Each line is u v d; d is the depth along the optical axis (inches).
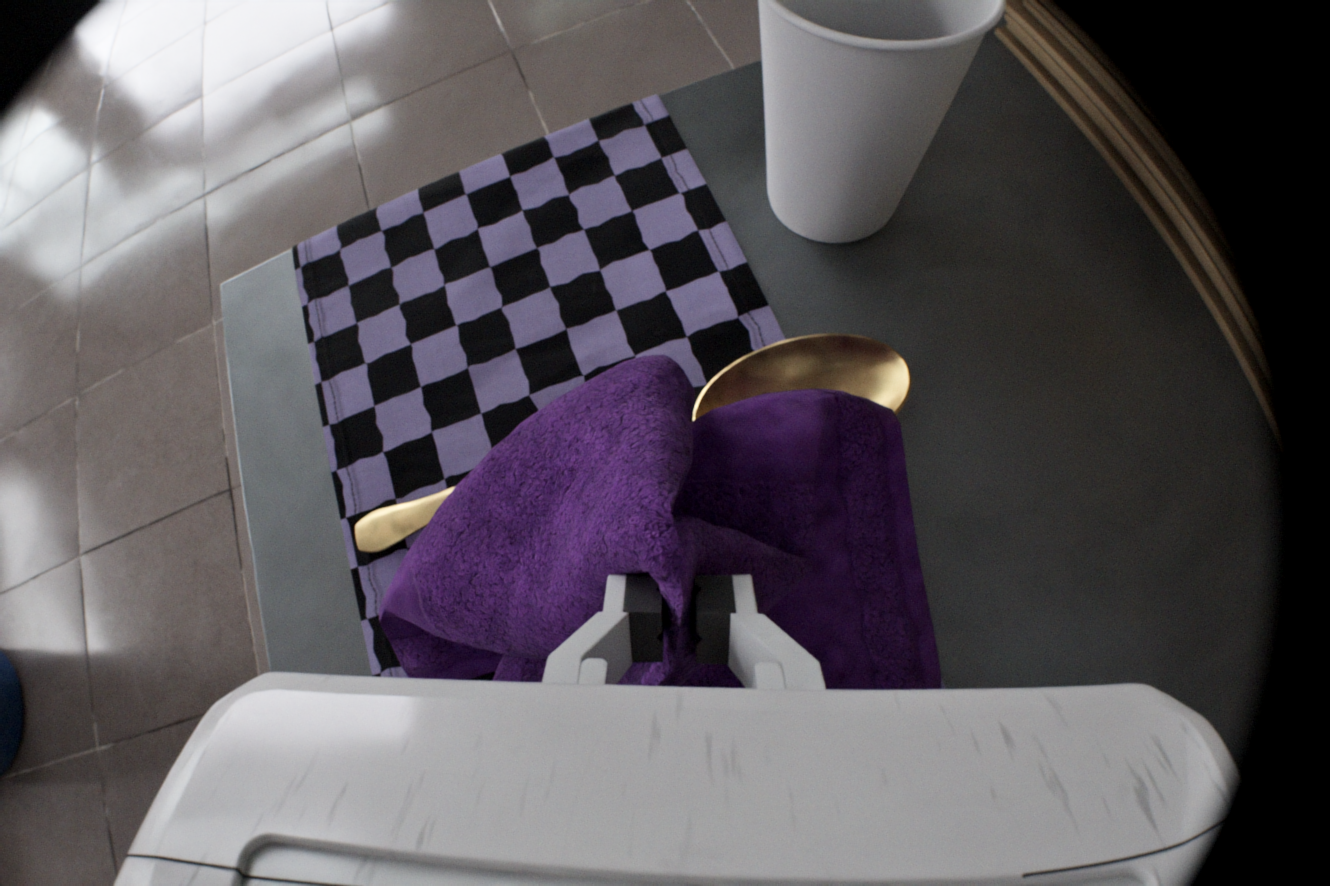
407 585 8.72
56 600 48.80
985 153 10.45
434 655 9.68
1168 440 8.69
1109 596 8.40
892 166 8.59
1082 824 3.32
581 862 3.59
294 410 11.97
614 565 6.41
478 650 9.78
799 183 9.49
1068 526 8.75
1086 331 9.35
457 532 8.49
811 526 8.07
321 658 10.60
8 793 45.49
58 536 50.40
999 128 10.52
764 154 11.31
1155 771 3.47
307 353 12.25
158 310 54.26
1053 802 3.47
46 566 49.93
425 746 4.41
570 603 7.27
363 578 10.77
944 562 9.02
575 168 12.01
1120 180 9.81
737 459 8.17
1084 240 9.71
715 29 49.58
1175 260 9.28
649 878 3.52
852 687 8.39
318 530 11.22
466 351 11.46
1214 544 8.19
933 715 4.14
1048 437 9.11
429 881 3.67
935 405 9.59
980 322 9.75
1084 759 3.67
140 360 53.20
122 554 48.33
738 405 8.61
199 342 52.05
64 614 48.26
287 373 12.23
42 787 44.88
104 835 42.74
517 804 3.96
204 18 66.89
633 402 7.55
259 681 5.13
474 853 3.70
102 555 48.78
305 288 12.63
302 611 10.89
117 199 60.28
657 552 5.87
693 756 4.12
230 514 46.97
